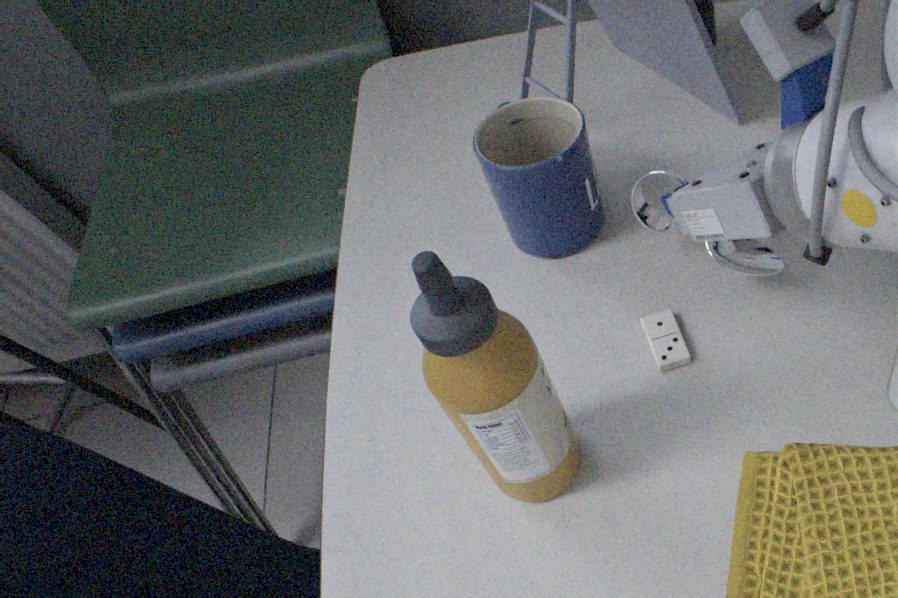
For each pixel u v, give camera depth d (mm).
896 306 561
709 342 546
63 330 1194
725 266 533
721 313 555
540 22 1026
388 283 564
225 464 1068
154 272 759
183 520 607
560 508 497
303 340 896
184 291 759
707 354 542
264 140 847
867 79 660
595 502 499
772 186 383
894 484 481
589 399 527
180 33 820
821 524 469
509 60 666
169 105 861
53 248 1046
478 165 611
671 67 619
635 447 514
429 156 616
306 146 839
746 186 395
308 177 814
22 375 1068
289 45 861
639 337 546
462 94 648
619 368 536
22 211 977
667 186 602
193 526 618
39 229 1007
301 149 837
